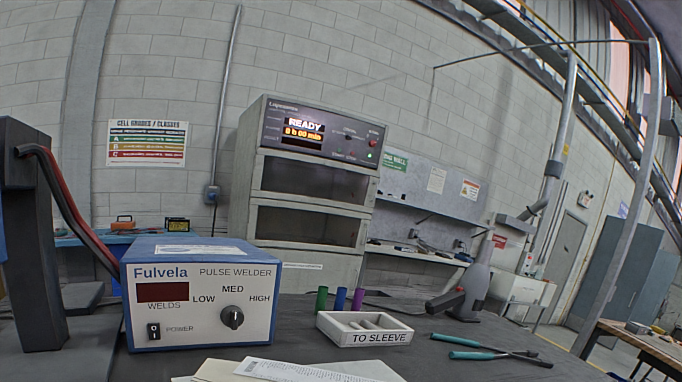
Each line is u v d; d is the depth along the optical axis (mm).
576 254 4470
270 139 1614
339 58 1858
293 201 1925
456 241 3382
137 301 392
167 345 446
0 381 311
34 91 1251
